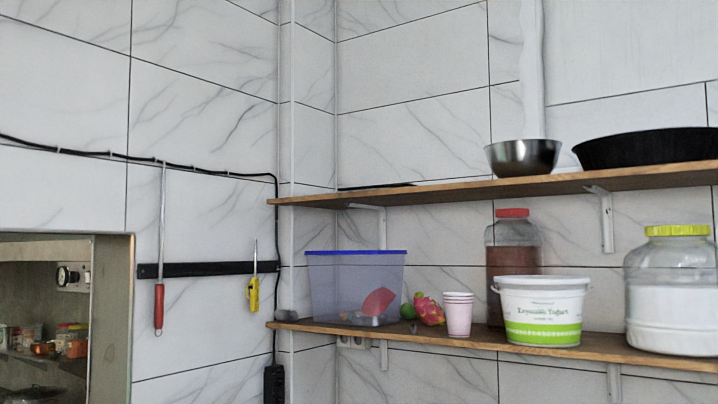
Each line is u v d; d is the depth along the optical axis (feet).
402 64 6.571
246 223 6.009
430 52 6.358
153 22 5.170
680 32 5.043
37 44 4.280
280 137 6.492
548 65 5.719
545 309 4.263
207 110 5.648
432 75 6.321
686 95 4.991
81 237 6.265
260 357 6.066
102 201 4.647
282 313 5.899
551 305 4.255
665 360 3.773
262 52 6.374
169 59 5.295
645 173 3.925
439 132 6.217
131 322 4.799
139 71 5.014
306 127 6.604
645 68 5.193
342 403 6.736
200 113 5.570
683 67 5.008
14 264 12.108
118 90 4.830
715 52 4.874
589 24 5.517
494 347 4.482
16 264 12.052
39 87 4.273
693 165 3.756
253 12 6.289
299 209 6.409
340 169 7.008
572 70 5.578
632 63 5.265
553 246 5.396
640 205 4.973
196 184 5.476
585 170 4.496
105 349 5.020
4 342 10.664
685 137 3.836
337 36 7.191
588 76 5.492
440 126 6.215
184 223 5.330
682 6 5.052
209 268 5.493
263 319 6.139
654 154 3.926
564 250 5.332
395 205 6.408
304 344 6.345
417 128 6.388
